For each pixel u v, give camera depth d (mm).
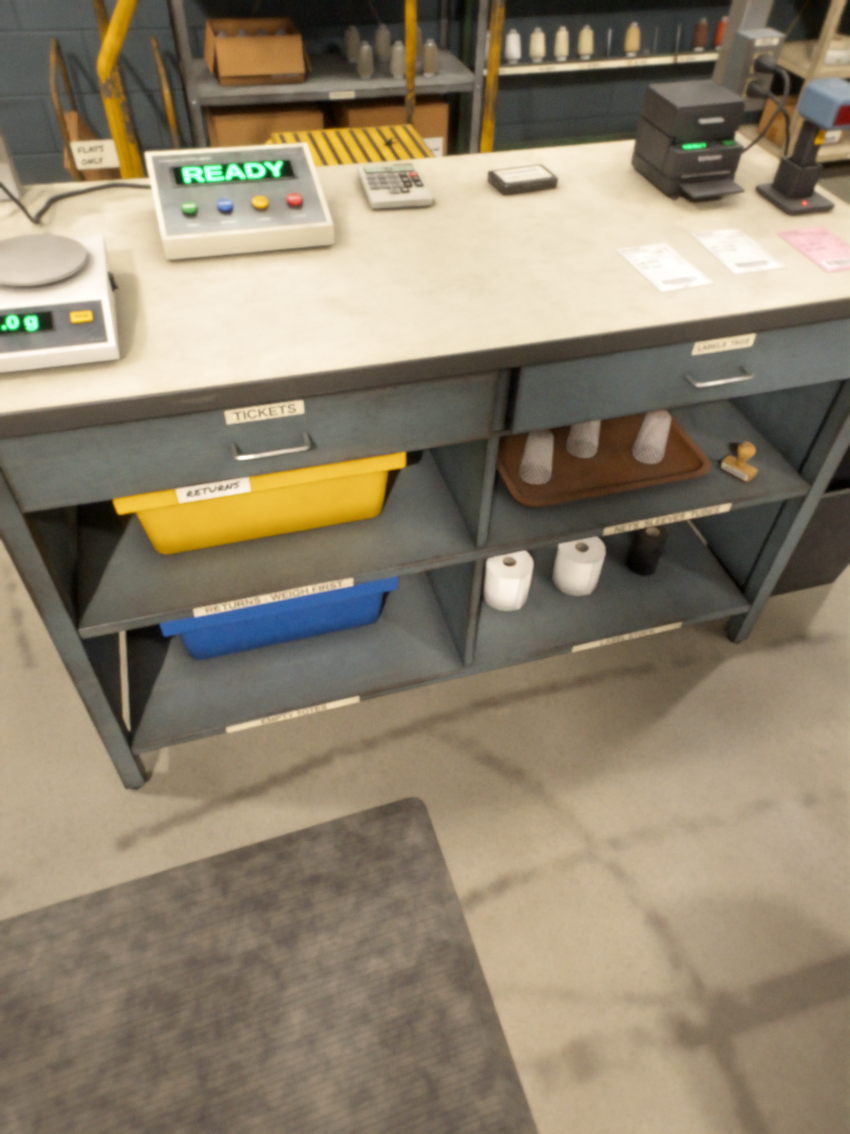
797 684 1829
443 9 3295
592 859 1529
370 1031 1312
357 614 1665
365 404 1075
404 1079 1268
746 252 1274
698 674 1838
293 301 1126
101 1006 1326
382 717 1728
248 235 1192
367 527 1418
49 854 1503
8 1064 1269
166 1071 1267
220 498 1285
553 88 3659
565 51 3426
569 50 3568
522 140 3780
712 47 3748
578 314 1128
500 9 1451
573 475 1531
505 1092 1262
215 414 1018
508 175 1415
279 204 1226
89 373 986
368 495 1381
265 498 1314
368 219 1317
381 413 1093
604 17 3519
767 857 1546
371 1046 1298
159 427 1008
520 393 1141
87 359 986
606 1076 1290
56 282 1024
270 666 1629
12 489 1011
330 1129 1223
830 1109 1275
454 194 1397
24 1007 1323
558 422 1202
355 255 1228
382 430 1115
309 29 3226
